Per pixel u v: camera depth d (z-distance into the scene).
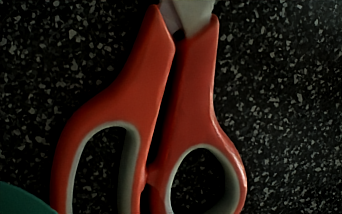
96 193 0.219
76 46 0.191
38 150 0.203
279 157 0.242
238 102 0.223
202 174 0.232
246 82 0.220
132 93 0.193
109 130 0.209
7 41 0.183
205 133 0.210
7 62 0.186
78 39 0.191
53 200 0.203
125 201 0.212
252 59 0.217
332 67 0.231
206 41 0.194
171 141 0.207
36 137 0.201
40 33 0.185
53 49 0.189
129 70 0.192
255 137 0.233
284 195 0.253
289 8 0.212
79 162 0.211
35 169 0.206
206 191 0.237
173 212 0.226
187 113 0.204
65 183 0.199
